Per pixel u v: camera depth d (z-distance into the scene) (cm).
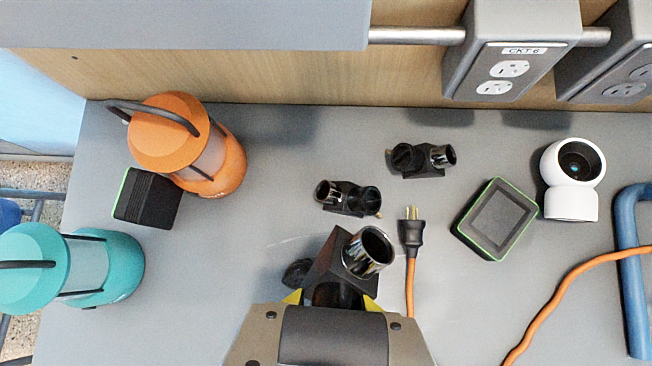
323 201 51.1
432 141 56.4
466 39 34.7
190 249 55.6
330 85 52.8
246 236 55.4
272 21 20.4
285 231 55.1
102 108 62.1
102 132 61.1
